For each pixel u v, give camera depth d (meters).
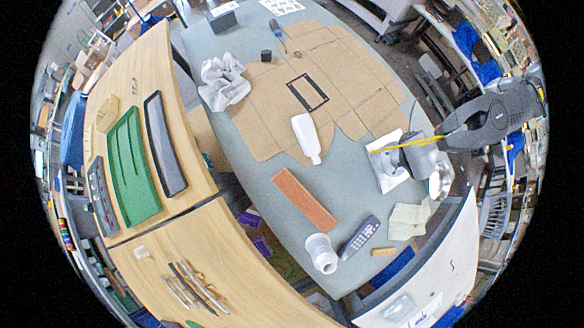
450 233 0.228
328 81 0.453
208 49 0.494
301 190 0.295
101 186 0.199
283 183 0.299
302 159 0.382
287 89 0.440
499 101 0.062
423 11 0.821
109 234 0.148
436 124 1.274
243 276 0.193
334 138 0.403
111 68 0.347
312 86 0.444
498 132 0.062
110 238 0.156
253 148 0.387
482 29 0.418
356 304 0.231
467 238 0.200
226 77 0.432
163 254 0.186
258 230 0.792
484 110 0.082
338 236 0.324
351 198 0.356
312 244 0.288
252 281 0.190
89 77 0.844
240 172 0.371
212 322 0.121
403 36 1.702
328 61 0.477
